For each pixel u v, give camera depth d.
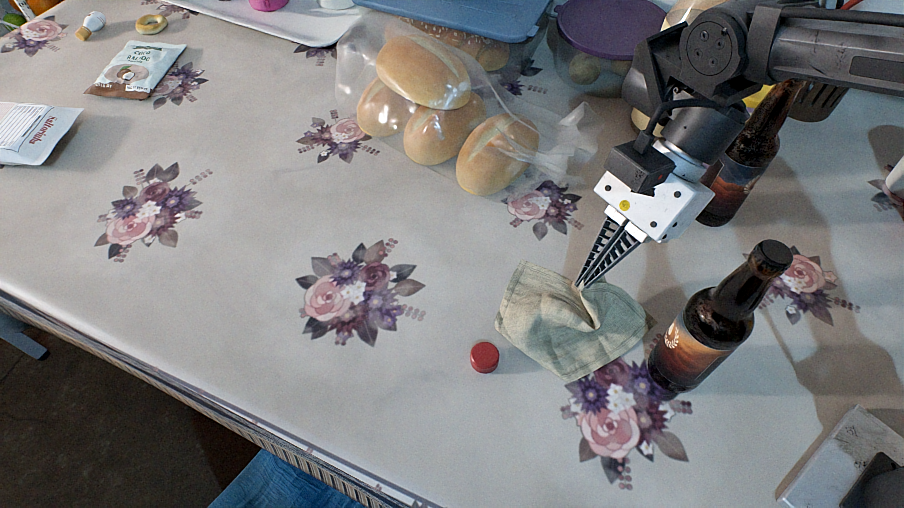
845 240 0.695
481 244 0.693
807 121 0.833
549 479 0.519
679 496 0.510
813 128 0.826
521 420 0.555
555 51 0.950
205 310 0.635
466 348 0.604
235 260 0.679
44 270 0.664
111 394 1.394
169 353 0.591
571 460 0.531
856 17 0.319
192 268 0.672
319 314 0.632
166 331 0.612
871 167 0.774
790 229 0.706
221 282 0.659
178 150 0.802
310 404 0.559
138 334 0.606
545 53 0.948
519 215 0.723
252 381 0.574
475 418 0.556
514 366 0.591
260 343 0.608
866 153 0.792
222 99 0.875
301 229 0.710
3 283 0.645
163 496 1.245
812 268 0.669
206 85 0.898
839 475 0.507
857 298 0.642
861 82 0.339
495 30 0.803
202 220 0.720
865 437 0.528
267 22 1.009
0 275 0.653
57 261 0.676
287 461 0.795
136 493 1.249
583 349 0.602
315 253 0.686
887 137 0.811
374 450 0.529
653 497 0.510
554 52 0.949
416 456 0.528
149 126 0.835
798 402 0.565
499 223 0.714
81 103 0.870
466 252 0.686
